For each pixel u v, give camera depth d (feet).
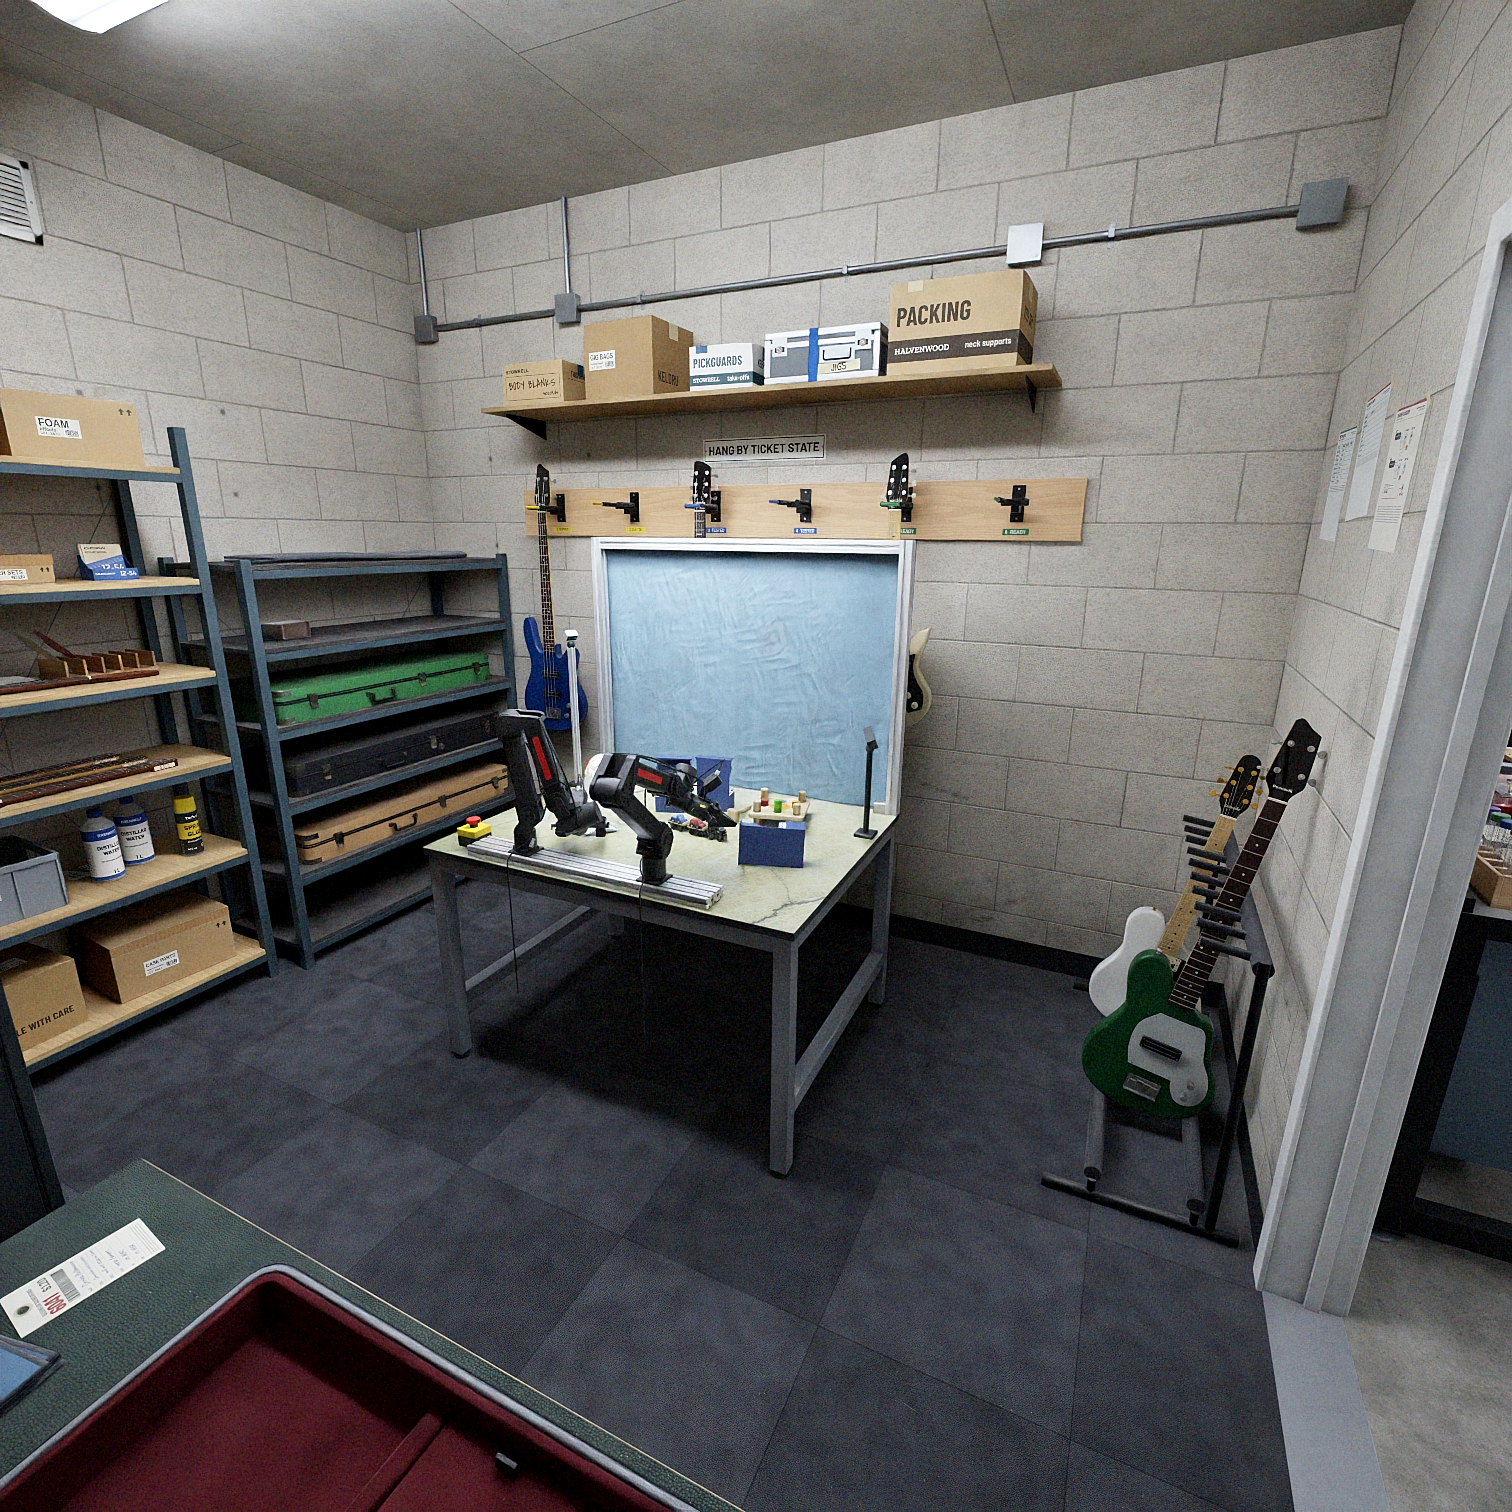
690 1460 4.630
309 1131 7.158
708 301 9.773
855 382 8.297
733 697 9.196
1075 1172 6.771
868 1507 4.410
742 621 8.892
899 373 8.111
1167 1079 6.975
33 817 7.281
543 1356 5.213
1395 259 5.919
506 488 11.803
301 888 9.582
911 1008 9.119
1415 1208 5.975
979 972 9.887
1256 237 7.351
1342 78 6.838
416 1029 8.651
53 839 8.552
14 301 7.706
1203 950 6.553
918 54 7.115
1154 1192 6.567
